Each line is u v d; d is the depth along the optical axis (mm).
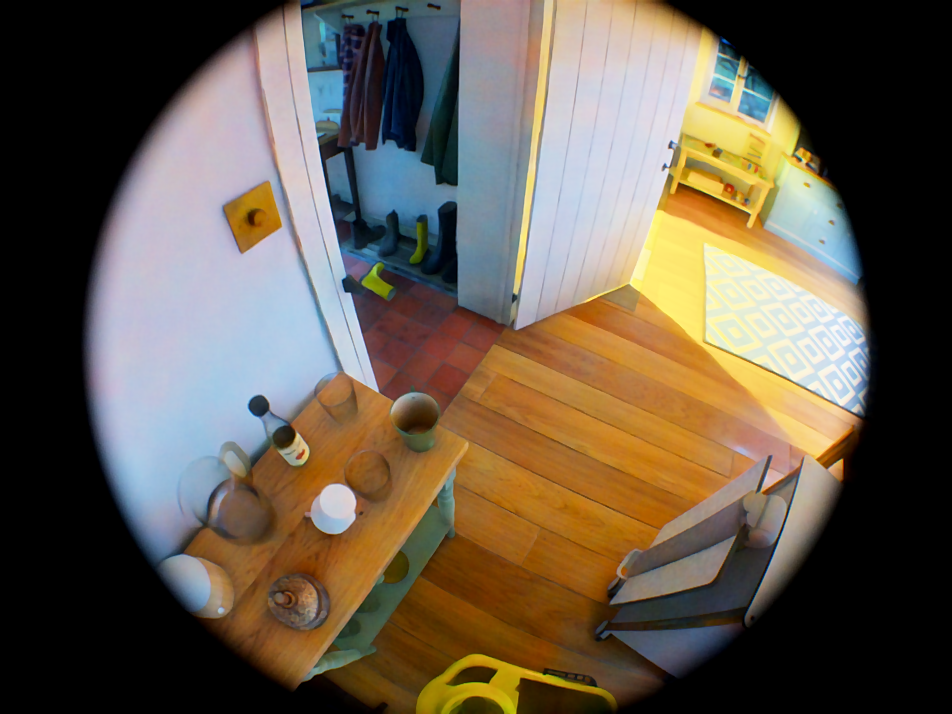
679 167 3191
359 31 1513
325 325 737
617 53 1058
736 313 2200
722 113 2961
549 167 1332
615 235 1876
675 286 2350
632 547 1268
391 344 1923
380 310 2086
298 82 414
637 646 880
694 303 2245
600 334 2020
